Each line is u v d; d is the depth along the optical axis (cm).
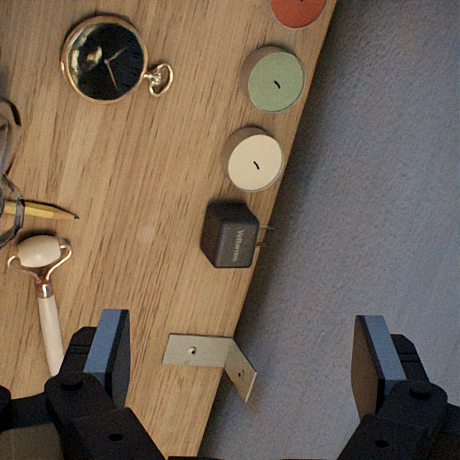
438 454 18.5
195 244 56.7
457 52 45.1
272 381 59.1
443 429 18.4
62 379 18.7
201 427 63.4
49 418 18.4
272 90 52.8
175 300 58.0
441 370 43.6
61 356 54.9
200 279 58.0
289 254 58.8
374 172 50.8
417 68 48.1
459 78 44.7
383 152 50.2
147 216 54.6
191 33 50.7
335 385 52.1
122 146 52.1
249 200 56.8
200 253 57.2
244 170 54.4
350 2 55.2
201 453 68.1
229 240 54.0
